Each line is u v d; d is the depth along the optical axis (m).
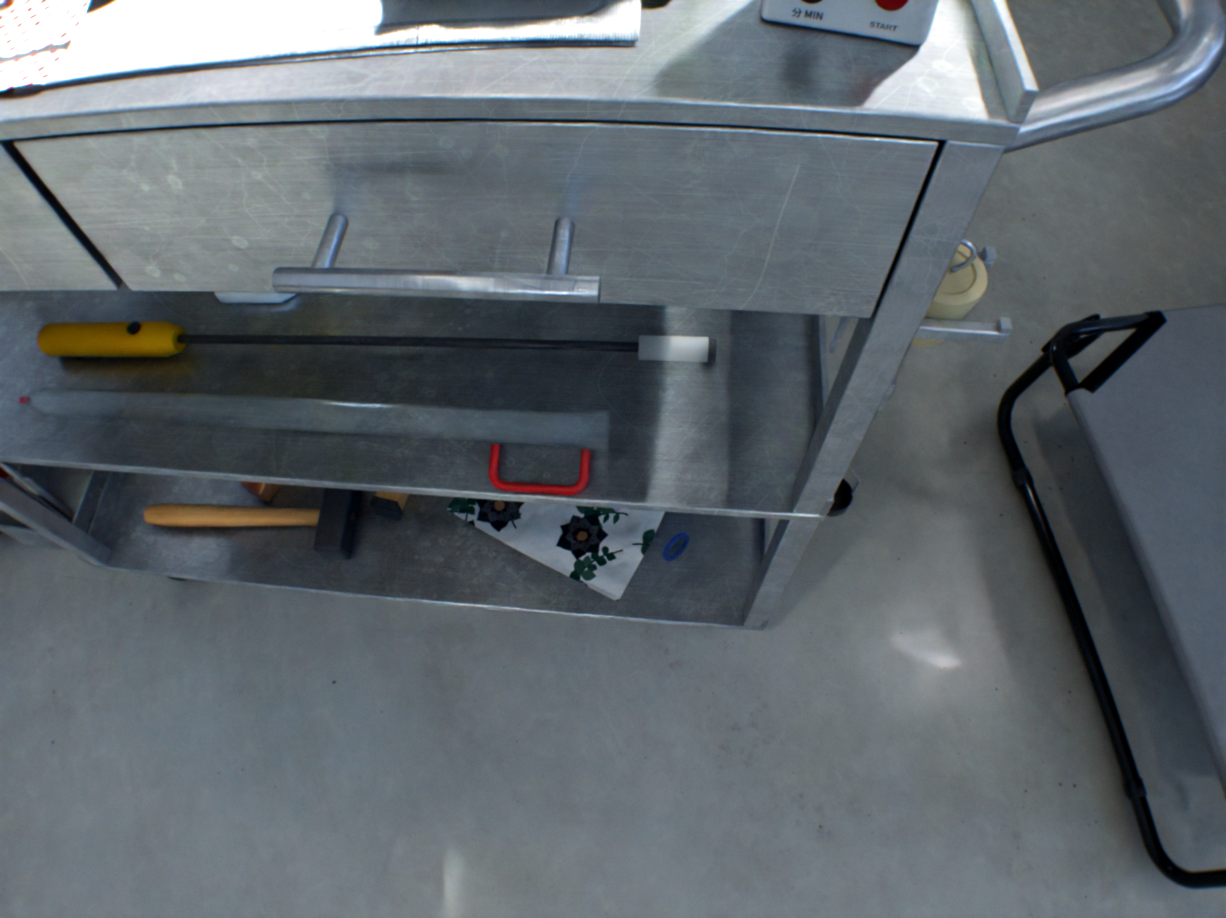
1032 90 0.266
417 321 0.734
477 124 0.313
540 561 0.986
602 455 0.660
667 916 0.919
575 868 0.950
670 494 0.640
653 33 0.311
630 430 0.670
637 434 0.667
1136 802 0.922
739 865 0.943
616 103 0.294
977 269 0.499
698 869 0.944
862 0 0.292
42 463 0.687
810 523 0.644
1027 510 1.147
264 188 0.354
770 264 0.373
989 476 1.176
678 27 0.312
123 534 1.028
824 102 0.287
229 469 0.668
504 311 0.734
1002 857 0.928
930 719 1.014
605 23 0.311
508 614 1.108
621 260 0.381
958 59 0.299
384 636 1.099
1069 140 1.523
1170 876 0.858
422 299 0.746
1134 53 1.670
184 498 1.050
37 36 0.341
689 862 0.948
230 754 1.027
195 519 1.000
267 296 0.741
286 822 0.984
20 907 0.928
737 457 0.654
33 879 0.946
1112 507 1.142
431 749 1.025
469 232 0.372
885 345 0.418
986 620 1.073
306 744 1.032
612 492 0.643
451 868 0.954
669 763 1.006
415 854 0.963
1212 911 0.871
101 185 0.356
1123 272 1.355
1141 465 0.910
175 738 1.038
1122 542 1.115
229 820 0.986
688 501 0.637
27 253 0.407
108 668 1.087
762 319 0.718
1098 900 0.893
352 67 0.310
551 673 1.067
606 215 0.354
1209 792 0.941
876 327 0.405
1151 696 1.008
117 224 0.382
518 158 0.328
